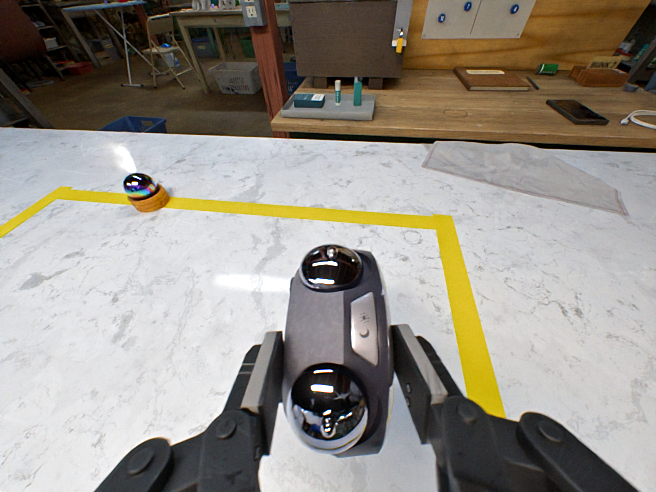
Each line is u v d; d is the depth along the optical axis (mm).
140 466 55
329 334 98
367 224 405
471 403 69
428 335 278
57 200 477
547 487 58
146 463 55
